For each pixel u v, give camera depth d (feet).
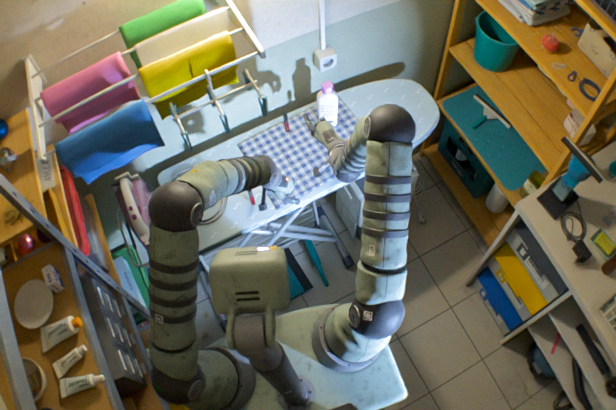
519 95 6.015
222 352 3.923
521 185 6.749
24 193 3.531
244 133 5.757
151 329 3.136
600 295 4.669
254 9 4.505
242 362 3.911
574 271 4.808
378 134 3.229
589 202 5.162
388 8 5.377
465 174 8.118
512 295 6.593
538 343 6.250
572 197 5.053
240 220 5.266
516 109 5.913
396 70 6.495
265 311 1.867
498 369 7.191
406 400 7.062
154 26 3.696
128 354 4.206
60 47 3.687
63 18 3.475
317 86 5.991
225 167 3.344
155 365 3.205
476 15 6.247
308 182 5.435
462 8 5.795
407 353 7.389
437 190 8.616
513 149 7.019
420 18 5.787
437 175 8.748
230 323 1.811
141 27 3.649
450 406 6.981
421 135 5.678
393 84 6.025
